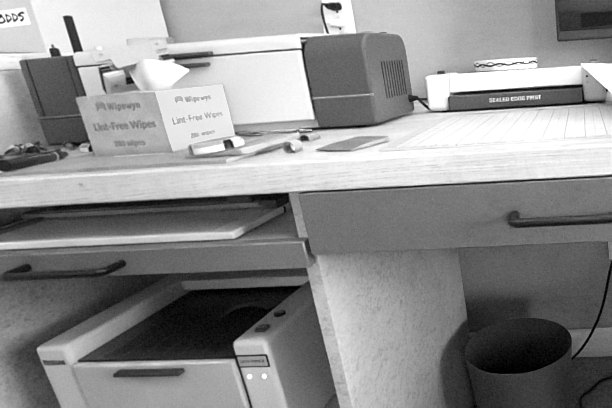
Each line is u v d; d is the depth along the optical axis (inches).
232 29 50.56
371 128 32.90
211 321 33.51
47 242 25.90
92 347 30.74
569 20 41.06
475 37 49.96
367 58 32.28
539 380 39.59
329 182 23.23
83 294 36.55
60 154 28.43
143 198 23.82
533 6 48.91
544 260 56.78
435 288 42.49
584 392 53.49
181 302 36.61
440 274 43.96
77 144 35.18
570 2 40.76
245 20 50.25
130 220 28.57
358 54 32.02
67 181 23.70
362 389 29.10
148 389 29.59
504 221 23.52
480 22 49.53
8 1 37.75
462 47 50.29
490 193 23.14
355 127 34.00
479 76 39.26
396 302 34.47
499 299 58.44
